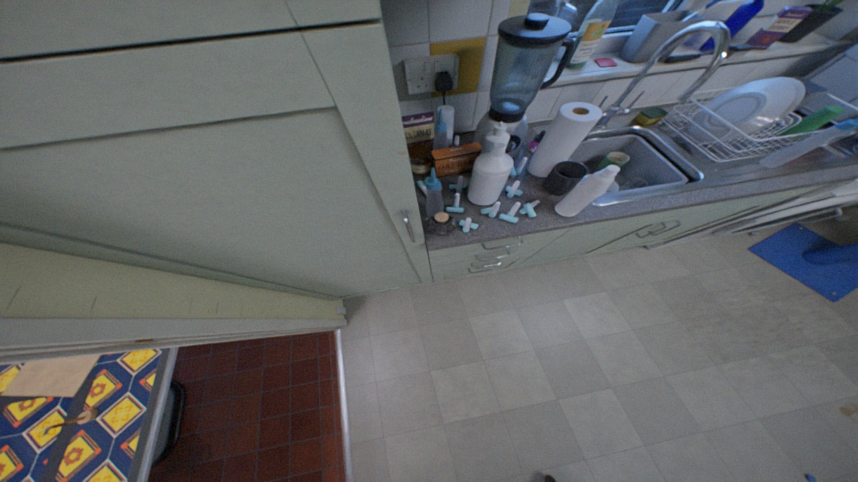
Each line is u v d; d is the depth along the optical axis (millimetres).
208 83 180
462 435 1104
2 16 131
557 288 1442
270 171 288
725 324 1313
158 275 492
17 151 209
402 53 576
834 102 771
